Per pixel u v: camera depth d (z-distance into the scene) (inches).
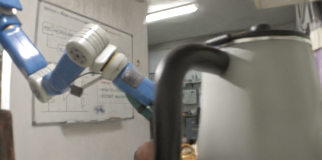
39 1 65.38
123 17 102.10
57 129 68.69
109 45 20.38
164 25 197.24
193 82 220.50
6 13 29.01
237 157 7.87
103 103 86.74
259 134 7.65
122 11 101.78
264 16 178.78
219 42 9.05
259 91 7.93
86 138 78.44
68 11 75.35
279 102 7.67
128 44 103.16
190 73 232.16
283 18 182.25
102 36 19.69
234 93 8.39
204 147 9.25
